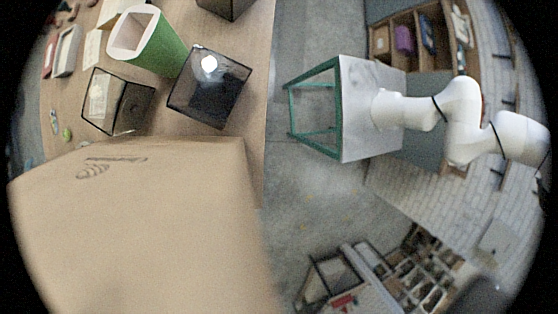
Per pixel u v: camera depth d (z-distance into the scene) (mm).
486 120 355
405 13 539
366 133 530
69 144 127
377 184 1442
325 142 1311
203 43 172
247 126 238
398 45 757
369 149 561
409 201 1042
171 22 140
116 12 58
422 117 310
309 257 1884
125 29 63
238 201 64
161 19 74
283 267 1822
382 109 452
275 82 1030
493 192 318
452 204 638
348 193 1620
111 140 150
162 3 117
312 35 950
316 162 1357
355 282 1562
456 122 208
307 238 1705
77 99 112
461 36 260
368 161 1544
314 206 1539
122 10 63
